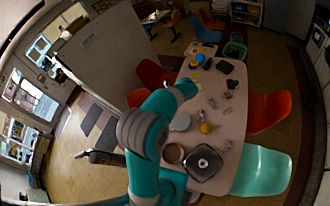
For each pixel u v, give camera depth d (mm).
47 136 2466
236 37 1712
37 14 879
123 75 1121
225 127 659
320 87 584
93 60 787
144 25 2791
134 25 968
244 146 775
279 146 903
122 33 904
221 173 539
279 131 981
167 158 688
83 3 2142
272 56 1481
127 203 413
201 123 728
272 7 1141
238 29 2163
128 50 1051
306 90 826
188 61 1038
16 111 1427
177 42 2538
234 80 784
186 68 1001
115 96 1127
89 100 2657
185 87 332
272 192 342
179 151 686
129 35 979
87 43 677
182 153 666
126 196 435
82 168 1726
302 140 727
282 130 963
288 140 862
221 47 2004
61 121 2888
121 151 1646
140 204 229
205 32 1694
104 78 946
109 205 308
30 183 1412
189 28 2765
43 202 1173
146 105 219
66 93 3117
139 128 173
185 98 314
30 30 1097
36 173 1900
